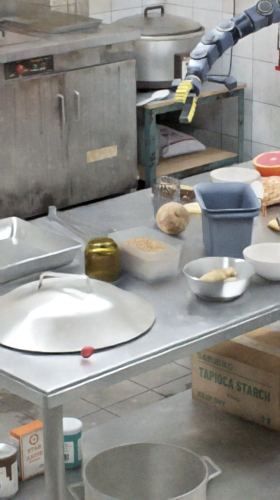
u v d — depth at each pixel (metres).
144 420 3.637
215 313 2.722
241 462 3.407
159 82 6.040
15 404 4.191
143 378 4.365
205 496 2.957
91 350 2.503
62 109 5.521
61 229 3.241
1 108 5.345
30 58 5.390
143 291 2.843
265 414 3.576
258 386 3.566
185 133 6.761
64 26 5.639
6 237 3.177
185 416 3.658
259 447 3.483
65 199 5.693
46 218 3.324
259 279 2.904
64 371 2.462
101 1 6.369
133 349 2.554
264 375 3.541
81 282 2.719
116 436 3.550
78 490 3.280
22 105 5.413
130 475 3.114
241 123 6.316
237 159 6.364
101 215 3.343
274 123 6.292
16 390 2.458
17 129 5.426
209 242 2.989
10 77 5.345
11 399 4.225
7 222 3.183
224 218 2.923
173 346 2.583
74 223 3.243
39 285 2.690
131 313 2.649
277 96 6.237
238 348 3.670
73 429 3.354
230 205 3.115
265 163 3.598
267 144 6.358
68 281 2.718
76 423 3.387
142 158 6.342
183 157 6.352
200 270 2.860
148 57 6.000
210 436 3.545
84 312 2.598
